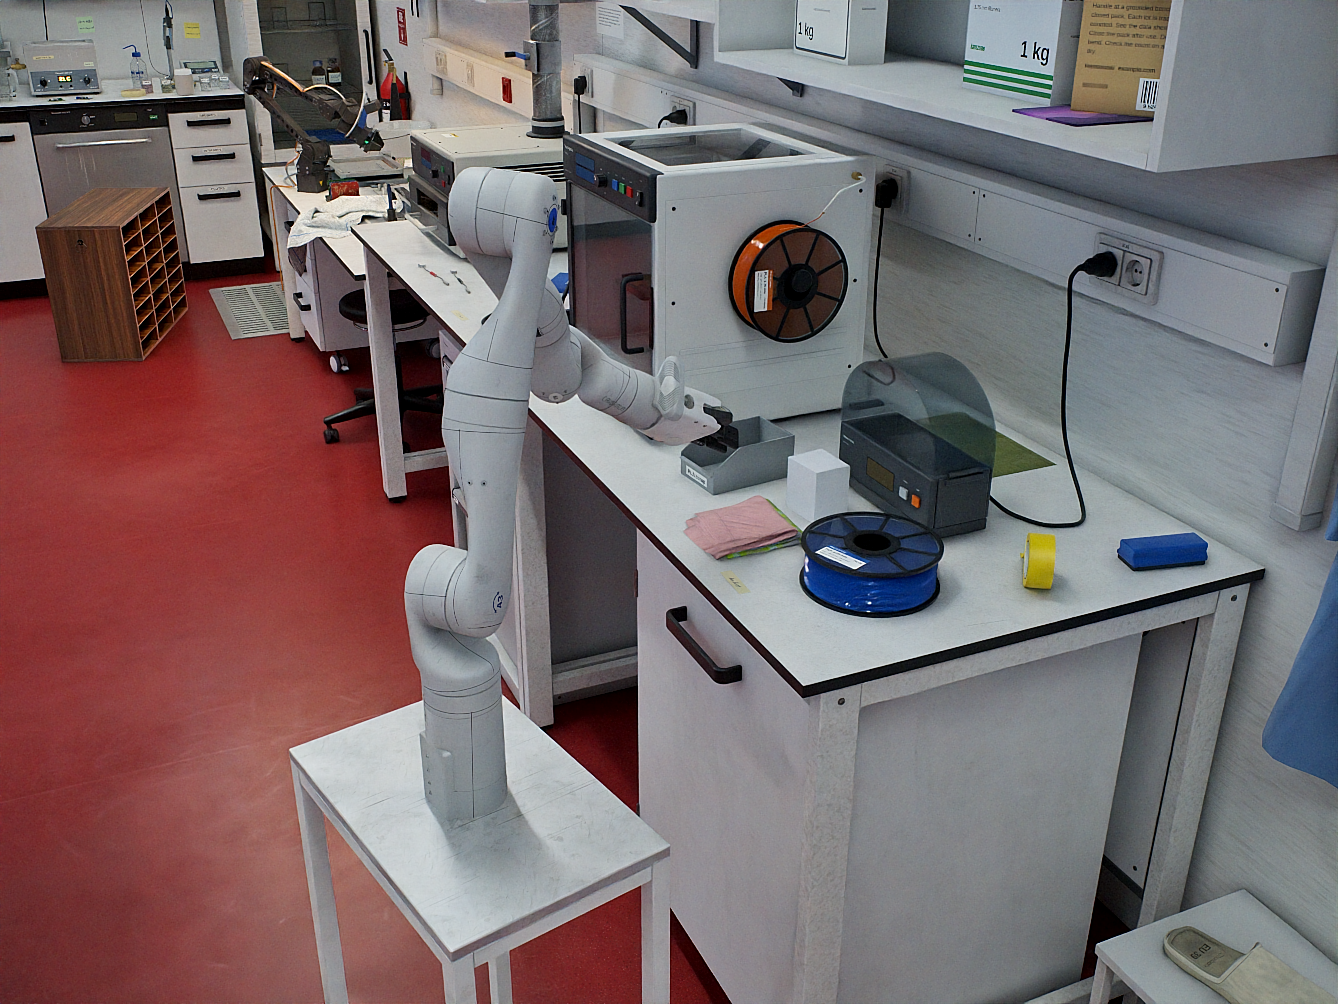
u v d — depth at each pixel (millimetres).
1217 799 2120
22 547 3964
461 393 1412
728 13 2513
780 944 1985
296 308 5682
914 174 2458
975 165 2388
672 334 2280
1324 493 1820
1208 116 1565
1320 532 1846
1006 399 2442
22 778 2940
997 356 2445
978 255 2445
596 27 3939
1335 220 1739
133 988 2382
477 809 1566
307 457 4592
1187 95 1539
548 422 2459
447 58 5192
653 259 2219
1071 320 2030
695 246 2232
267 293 6418
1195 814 2118
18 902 2582
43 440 4727
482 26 4955
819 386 2451
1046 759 1994
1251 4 1526
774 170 2238
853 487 2176
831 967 1892
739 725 1985
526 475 2809
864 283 2403
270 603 3659
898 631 1772
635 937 2500
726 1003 2353
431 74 5576
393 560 3893
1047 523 2056
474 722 1515
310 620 3575
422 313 4547
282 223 5520
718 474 2154
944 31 2384
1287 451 1823
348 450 4650
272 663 3377
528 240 1379
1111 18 1783
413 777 1639
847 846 1806
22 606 3641
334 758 1675
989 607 1832
